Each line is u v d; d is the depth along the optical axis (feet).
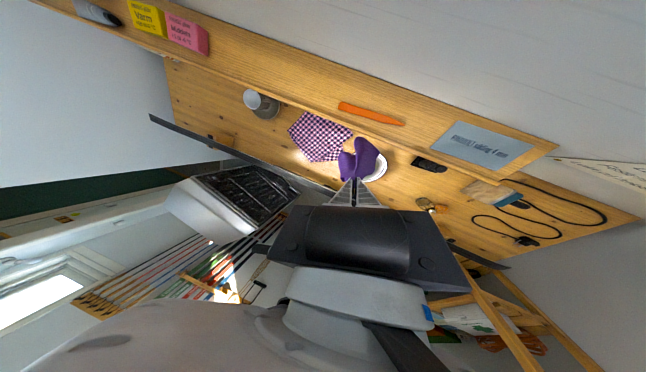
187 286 3.719
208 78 1.883
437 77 0.522
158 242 4.570
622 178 0.714
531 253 2.428
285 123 1.917
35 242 3.182
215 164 6.714
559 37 0.267
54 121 1.663
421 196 1.929
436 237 0.222
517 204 1.298
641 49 0.239
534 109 0.486
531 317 1.792
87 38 1.527
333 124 1.737
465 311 1.906
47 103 1.565
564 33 0.258
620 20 0.217
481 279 2.767
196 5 0.707
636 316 1.506
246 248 5.434
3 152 1.533
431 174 1.742
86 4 0.839
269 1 0.477
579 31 0.248
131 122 2.182
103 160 2.186
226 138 2.167
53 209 4.498
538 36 0.278
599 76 0.305
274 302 4.255
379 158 1.715
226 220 3.345
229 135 2.276
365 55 0.563
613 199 1.172
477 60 0.385
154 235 4.708
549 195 1.520
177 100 2.210
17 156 1.610
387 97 0.728
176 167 7.742
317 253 0.201
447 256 0.197
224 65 0.868
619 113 0.374
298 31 0.582
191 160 3.380
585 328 1.682
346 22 0.435
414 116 0.739
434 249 0.207
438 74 0.503
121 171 2.443
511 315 1.816
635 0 0.195
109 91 1.847
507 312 1.807
